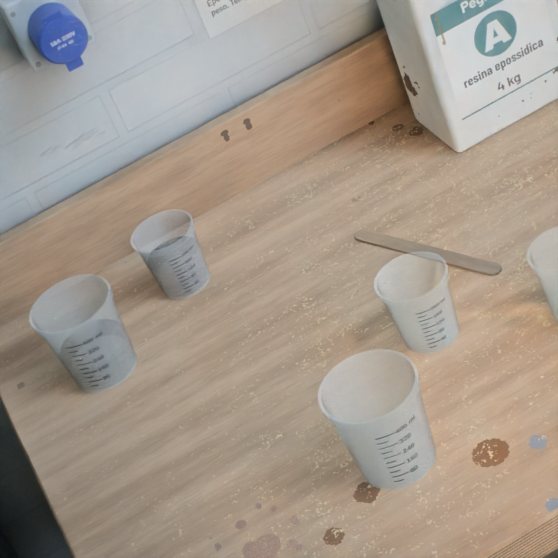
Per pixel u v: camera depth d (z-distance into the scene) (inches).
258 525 54.49
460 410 55.53
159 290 67.69
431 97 66.97
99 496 58.53
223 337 63.54
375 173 69.06
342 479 54.84
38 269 69.07
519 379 55.74
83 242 69.33
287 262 66.09
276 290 64.81
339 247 65.66
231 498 56.01
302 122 70.94
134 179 68.80
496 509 51.32
